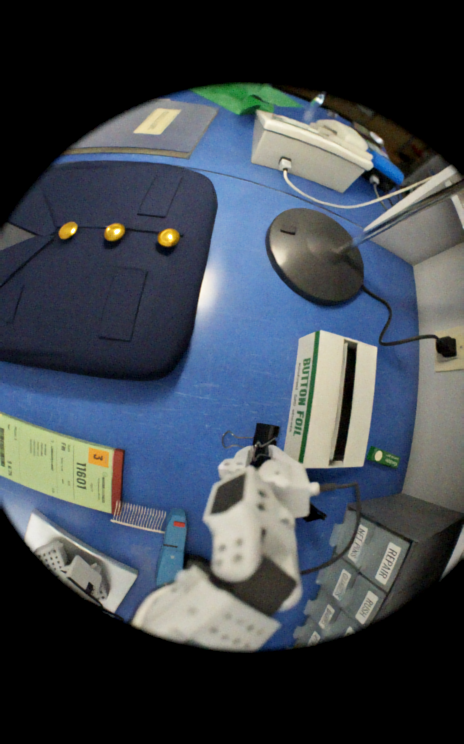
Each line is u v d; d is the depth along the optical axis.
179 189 0.235
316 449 0.245
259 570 0.085
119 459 0.224
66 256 0.193
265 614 0.075
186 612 0.062
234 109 0.324
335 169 0.306
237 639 0.062
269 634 0.068
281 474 0.163
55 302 0.189
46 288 0.186
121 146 0.239
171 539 0.218
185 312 0.232
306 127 0.274
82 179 0.198
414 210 0.180
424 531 0.191
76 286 0.197
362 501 0.311
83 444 0.214
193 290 0.238
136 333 0.213
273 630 0.070
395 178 0.356
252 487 0.129
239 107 0.324
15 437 0.186
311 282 0.299
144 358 0.214
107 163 0.207
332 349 0.261
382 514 0.257
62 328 0.190
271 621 0.072
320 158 0.287
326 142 0.249
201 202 0.245
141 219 0.220
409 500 0.300
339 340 0.265
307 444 0.243
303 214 0.309
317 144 0.255
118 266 0.211
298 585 0.094
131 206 0.217
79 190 0.198
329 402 0.254
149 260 0.221
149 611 0.066
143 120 0.251
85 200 0.200
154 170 0.228
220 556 0.091
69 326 0.193
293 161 0.303
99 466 0.217
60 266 0.191
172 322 0.225
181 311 0.230
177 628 0.055
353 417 0.262
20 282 0.174
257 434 0.270
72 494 0.202
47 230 0.180
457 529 0.206
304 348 0.287
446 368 0.311
